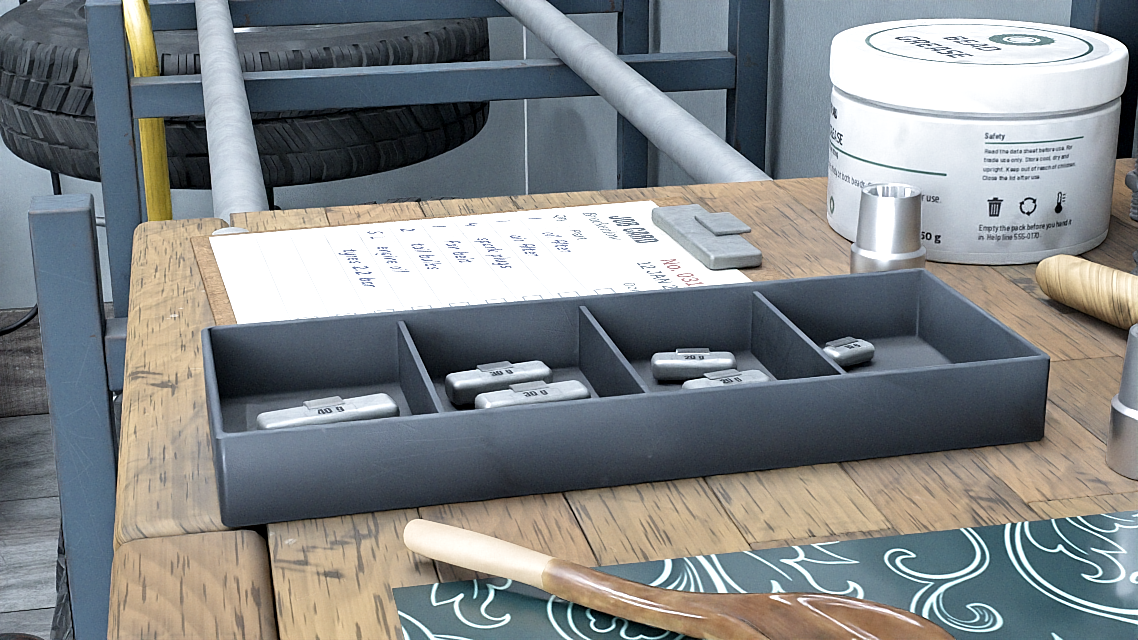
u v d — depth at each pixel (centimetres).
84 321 88.0
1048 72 74.0
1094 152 76.7
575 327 63.8
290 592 48.9
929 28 83.6
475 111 224.9
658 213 81.0
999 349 60.7
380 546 51.6
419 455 53.4
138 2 157.0
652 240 79.2
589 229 80.9
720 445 55.7
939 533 51.8
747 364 64.7
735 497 54.6
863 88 77.2
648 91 127.8
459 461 53.7
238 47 201.2
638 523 52.9
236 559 50.8
